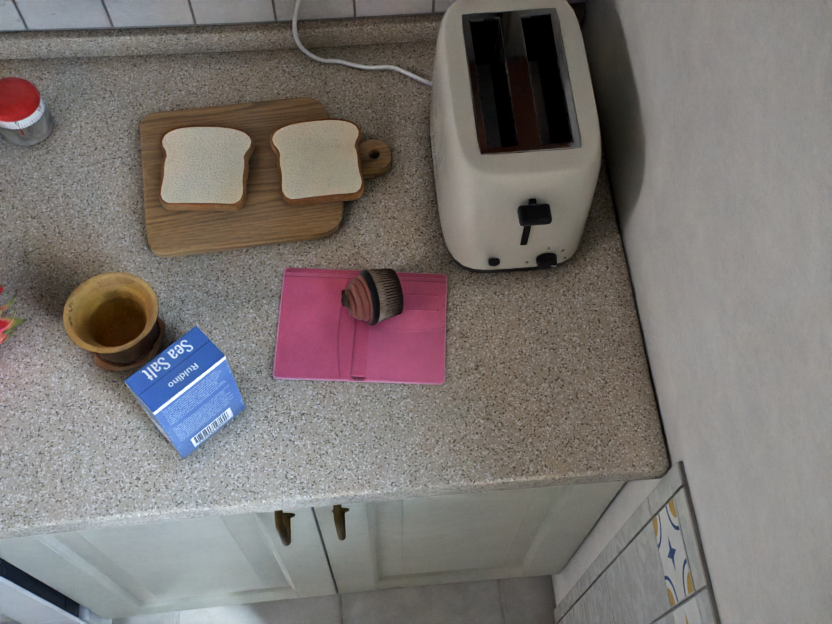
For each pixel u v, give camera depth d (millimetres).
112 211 1205
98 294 1084
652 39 1047
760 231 804
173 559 1419
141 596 1647
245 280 1169
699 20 910
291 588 1709
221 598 1706
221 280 1168
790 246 753
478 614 1884
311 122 1230
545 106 1138
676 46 975
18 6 1231
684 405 1026
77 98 1275
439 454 1081
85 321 1077
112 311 1115
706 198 918
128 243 1187
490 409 1105
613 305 1164
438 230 1203
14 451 1076
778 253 774
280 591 1710
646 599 1213
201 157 1204
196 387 969
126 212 1205
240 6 1255
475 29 1113
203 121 1243
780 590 829
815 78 699
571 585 1724
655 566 1160
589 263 1187
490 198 1034
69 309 1059
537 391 1115
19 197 1211
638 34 1095
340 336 1136
